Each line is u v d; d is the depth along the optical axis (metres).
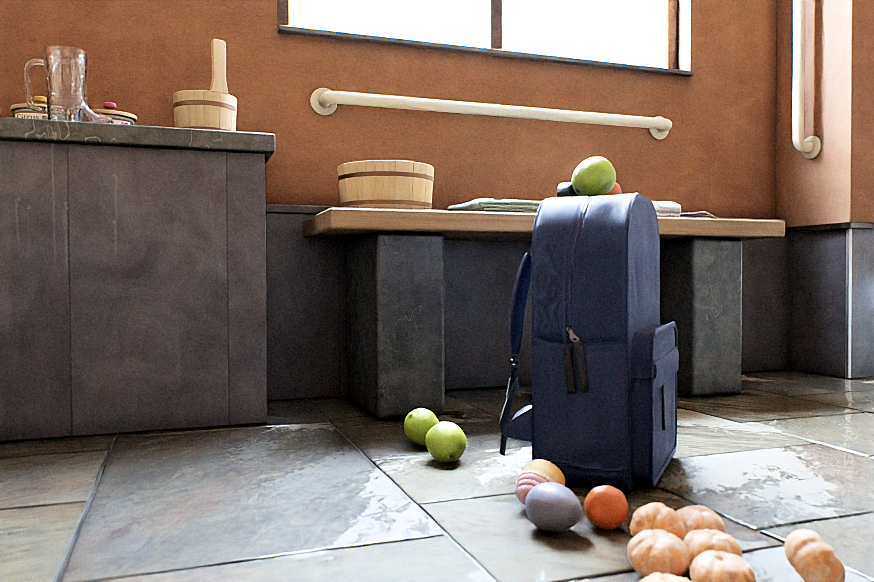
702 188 2.328
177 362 1.490
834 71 2.204
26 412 1.399
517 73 2.100
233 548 0.838
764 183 2.413
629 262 1.025
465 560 0.799
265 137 1.522
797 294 2.370
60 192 1.411
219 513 0.961
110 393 1.448
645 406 1.036
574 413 1.055
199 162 1.497
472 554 0.818
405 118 1.988
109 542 0.859
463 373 2.017
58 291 1.413
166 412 1.484
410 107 1.923
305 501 1.013
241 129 1.842
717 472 1.152
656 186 2.269
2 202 1.379
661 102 2.269
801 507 0.975
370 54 1.952
